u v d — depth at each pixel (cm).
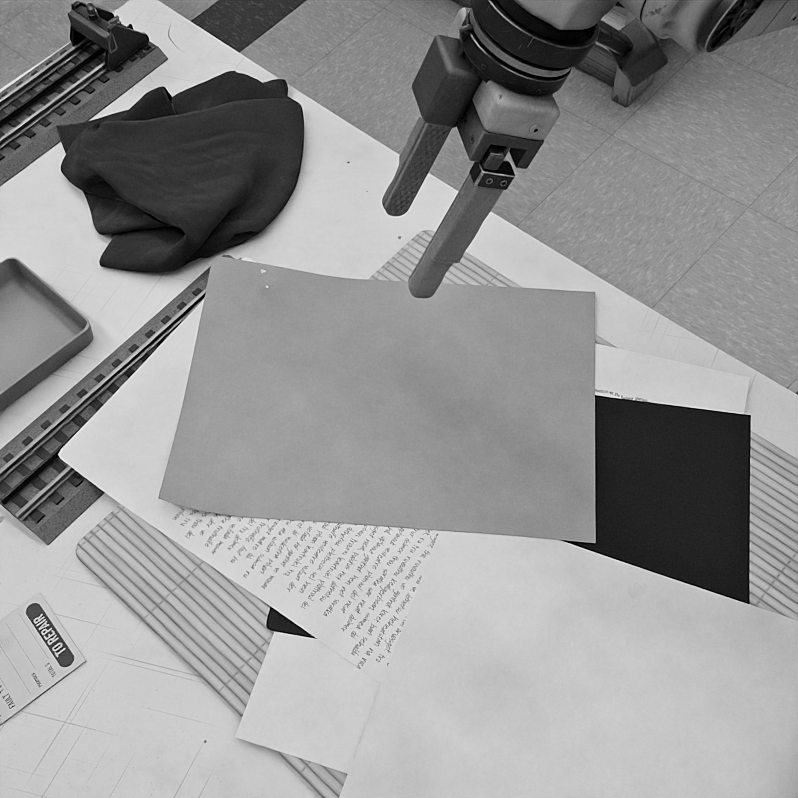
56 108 94.5
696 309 191.5
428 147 67.2
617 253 199.2
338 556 71.0
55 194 90.7
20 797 65.2
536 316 80.6
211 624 69.4
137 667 68.7
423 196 88.3
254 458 75.5
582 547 70.5
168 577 71.3
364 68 229.2
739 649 66.4
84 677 68.6
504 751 63.9
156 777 65.2
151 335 81.2
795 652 66.3
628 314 80.8
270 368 79.3
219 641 68.8
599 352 78.5
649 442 74.3
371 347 79.9
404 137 218.1
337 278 83.4
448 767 63.7
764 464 73.1
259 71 97.2
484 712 65.2
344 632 68.4
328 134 92.6
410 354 79.3
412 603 69.0
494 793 62.9
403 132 218.9
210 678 67.6
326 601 69.4
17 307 84.3
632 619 67.7
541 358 78.4
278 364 79.5
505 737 64.4
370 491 73.4
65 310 83.1
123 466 75.4
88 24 95.0
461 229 62.6
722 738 63.9
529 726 64.7
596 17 55.1
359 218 87.5
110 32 94.2
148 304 84.0
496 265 84.1
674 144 212.3
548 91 57.7
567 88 222.3
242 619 69.4
